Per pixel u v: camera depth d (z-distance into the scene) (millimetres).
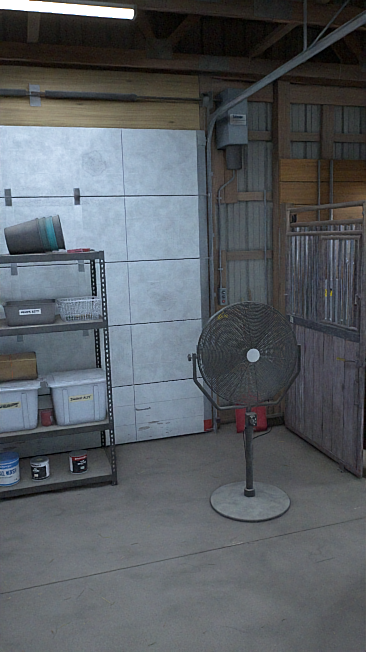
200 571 3293
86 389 4353
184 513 3990
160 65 4783
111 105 4874
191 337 5384
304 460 4845
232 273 5660
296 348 3959
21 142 4648
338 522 3794
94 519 3946
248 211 5608
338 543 3538
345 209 5694
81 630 2825
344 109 5751
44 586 3196
